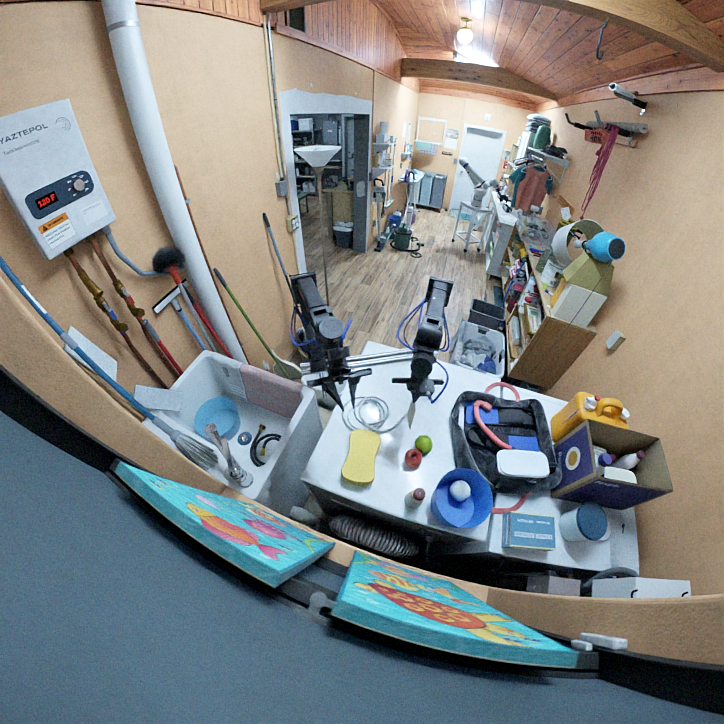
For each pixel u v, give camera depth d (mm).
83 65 396
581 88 1682
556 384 1904
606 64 997
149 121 647
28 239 500
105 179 675
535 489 765
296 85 1374
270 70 1124
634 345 1084
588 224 1337
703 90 445
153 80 637
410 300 3276
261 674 106
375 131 2902
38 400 238
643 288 1058
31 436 221
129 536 205
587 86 1550
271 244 1850
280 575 242
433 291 821
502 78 2528
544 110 3063
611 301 1360
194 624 127
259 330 2046
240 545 277
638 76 851
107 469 369
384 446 959
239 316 1763
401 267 3822
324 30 1288
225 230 1386
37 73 294
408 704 114
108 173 676
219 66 849
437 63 2681
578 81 1568
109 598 96
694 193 663
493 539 722
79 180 531
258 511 677
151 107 623
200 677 79
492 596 587
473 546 824
